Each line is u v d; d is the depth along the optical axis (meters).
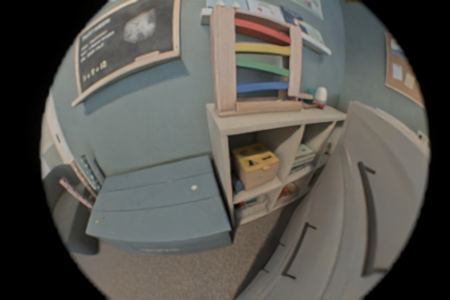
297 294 0.073
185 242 0.339
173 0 0.150
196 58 0.402
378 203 0.057
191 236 0.295
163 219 0.332
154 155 0.593
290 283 0.122
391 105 0.288
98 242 0.292
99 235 0.164
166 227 0.308
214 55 0.248
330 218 0.167
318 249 0.143
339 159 0.259
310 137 0.623
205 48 0.384
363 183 0.081
